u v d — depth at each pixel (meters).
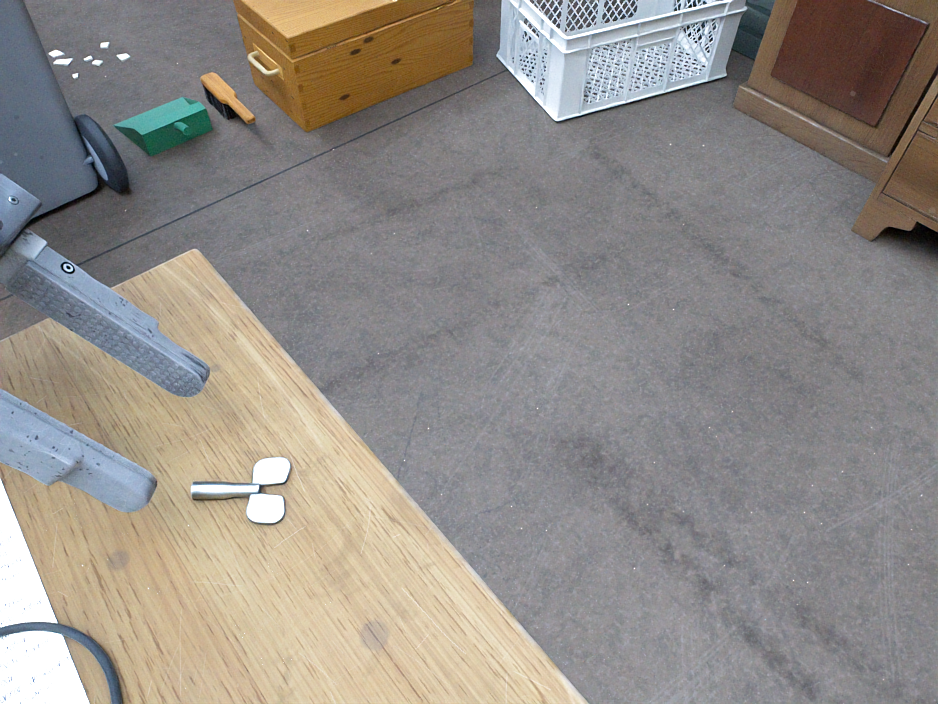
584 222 1.799
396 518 0.368
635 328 1.582
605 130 2.044
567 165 1.943
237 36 2.371
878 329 1.581
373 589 0.345
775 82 1.986
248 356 0.434
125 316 0.343
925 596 1.211
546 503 1.318
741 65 2.262
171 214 1.817
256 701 0.314
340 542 0.360
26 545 0.358
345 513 0.370
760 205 1.841
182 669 0.322
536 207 1.835
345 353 1.537
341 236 1.766
